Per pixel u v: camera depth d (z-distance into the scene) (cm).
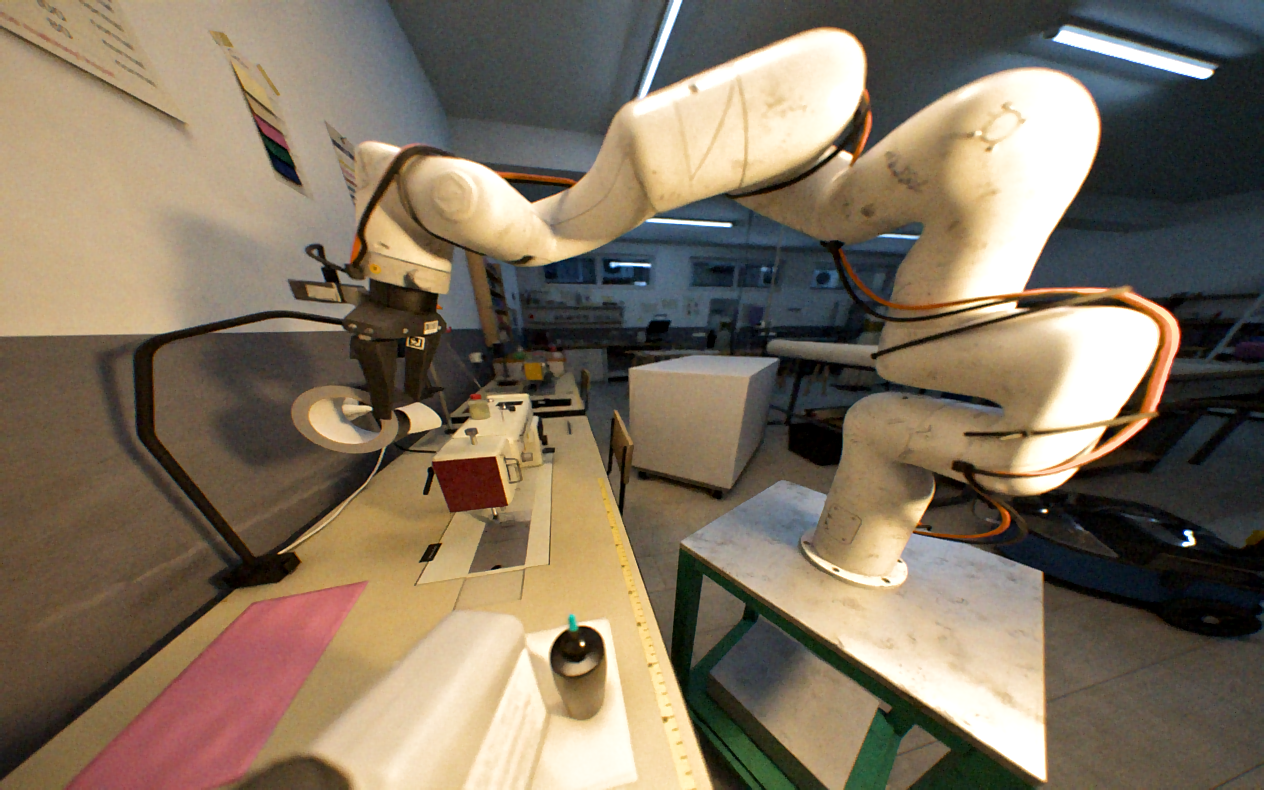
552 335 538.7
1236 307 332.5
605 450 245.1
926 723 27.6
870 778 54.6
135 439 38.6
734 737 60.1
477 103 187.2
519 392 172.5
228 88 56.0
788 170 24.8
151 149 43.7
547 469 78.8
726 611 106.1
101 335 36.8
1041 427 22.3
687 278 544.2
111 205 39.0
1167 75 169.7
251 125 59.6
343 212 84.0
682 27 140.5
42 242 33.3
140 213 41.7
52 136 34.9
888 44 149.7
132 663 36.1
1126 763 68.8
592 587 43.0
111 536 35.7
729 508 166.0
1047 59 158.8
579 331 545.3
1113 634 97.3
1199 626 96.5
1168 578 95.2
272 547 54.0
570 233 33.3
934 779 29.2
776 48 19.6
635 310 549.7
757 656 67.2
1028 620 34.5
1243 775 66.8
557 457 86.0
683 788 24.2
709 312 577.8
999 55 156.3
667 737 27.2
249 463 51.9
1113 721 76.0
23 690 29.1
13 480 29.9
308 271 69.4
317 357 69.0
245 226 56.1
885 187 22.8
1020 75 17.2
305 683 31.6
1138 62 161.1
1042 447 23.0
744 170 23.7
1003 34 145.0
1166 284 368.8
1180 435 189.2
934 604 36.6
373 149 24.0
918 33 144.2
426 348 37.9
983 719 25.9
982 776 25.3
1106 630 98.6
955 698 27.4
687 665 61.8
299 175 70.0
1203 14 136.2
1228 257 333.4
